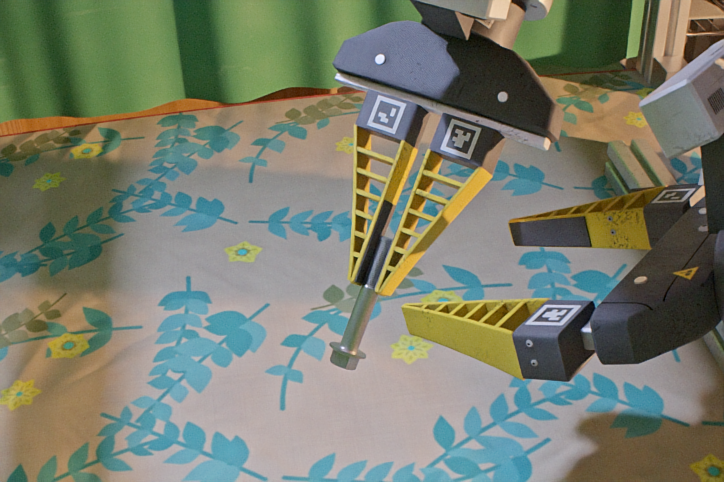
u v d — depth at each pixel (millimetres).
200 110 1132
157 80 1129
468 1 452
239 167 1035
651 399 750
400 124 553
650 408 743
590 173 978
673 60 1071
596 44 1119
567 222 524
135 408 793
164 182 1027
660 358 781
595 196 949
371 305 573
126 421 783
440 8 471
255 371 811
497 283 865
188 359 829
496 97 525
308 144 1057
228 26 1073
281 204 980
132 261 933
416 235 550
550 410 752
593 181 968
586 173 979
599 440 725
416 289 869
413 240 920
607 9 1090
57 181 1049
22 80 1121
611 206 511
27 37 1082
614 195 948
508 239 910
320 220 955
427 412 762
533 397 763
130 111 1142
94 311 885
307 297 873
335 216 957
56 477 747
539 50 1138
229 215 974
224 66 1106
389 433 750
